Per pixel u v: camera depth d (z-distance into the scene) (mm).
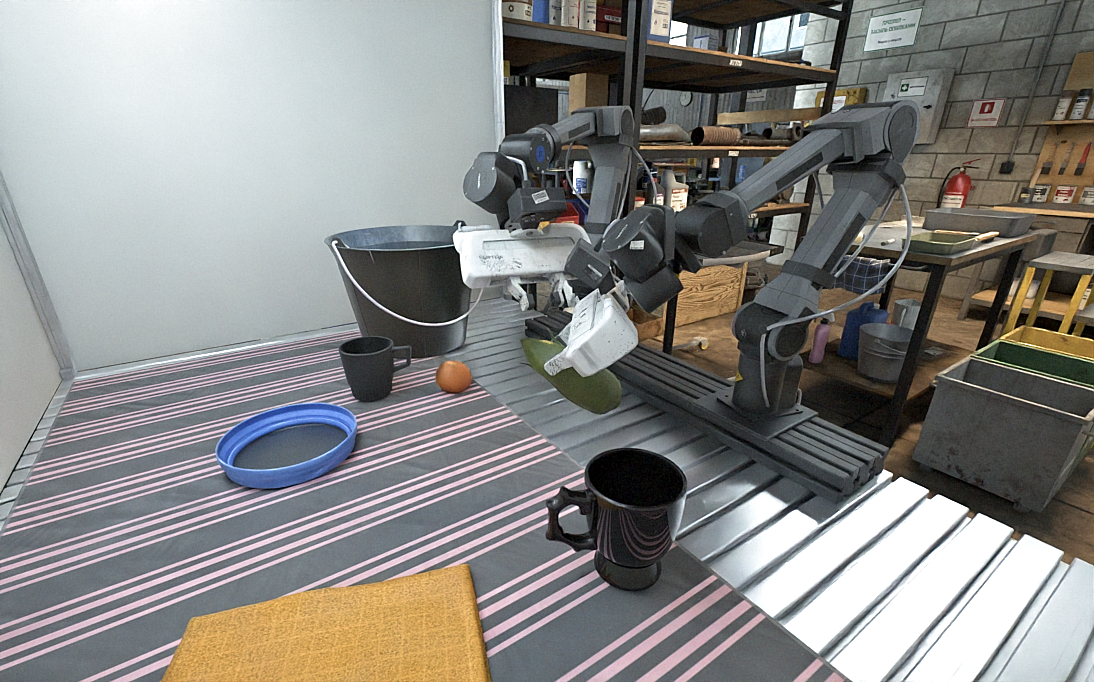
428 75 1163
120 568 515
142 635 444
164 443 735
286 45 997
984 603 476
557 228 720
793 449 649
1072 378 2081
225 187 1015
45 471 671
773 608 471
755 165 6868
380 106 1127
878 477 659
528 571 511
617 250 549
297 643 421
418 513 593
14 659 423
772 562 526
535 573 509
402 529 568
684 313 3659
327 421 775
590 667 416
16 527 571
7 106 818
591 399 630
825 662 420
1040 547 543
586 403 636
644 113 3416
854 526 573
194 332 1066
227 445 694
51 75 834
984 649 432
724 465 684
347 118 1098
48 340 922
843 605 474
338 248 929
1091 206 3462
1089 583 498
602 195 964
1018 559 527
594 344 542
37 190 868
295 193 1088
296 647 417
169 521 580
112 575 507
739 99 4537
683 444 742
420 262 927
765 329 658
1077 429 1623
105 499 617
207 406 841
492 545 545
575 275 581
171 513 593
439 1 1126
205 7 913
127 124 904
